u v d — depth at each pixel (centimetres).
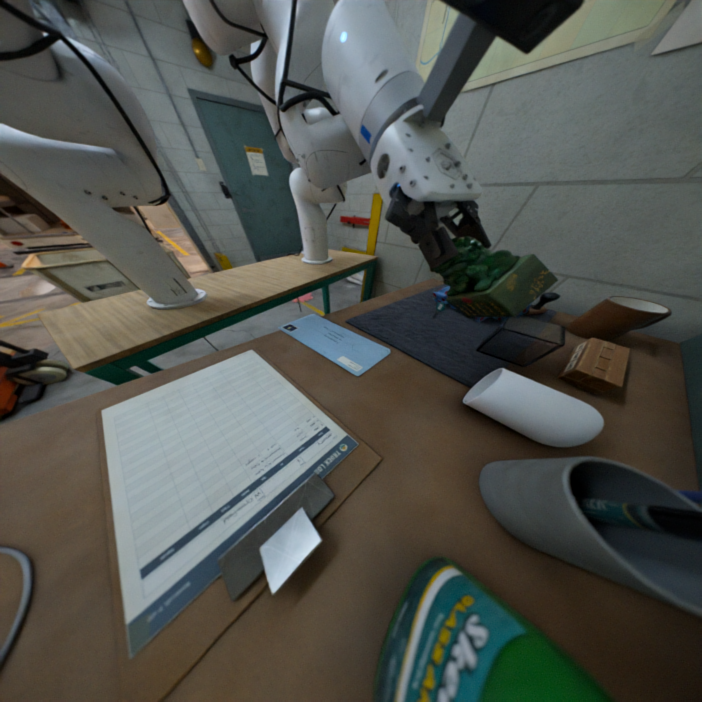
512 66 34.8
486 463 20.5
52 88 18.4
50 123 20.0
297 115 22.5
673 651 12.1
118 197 29.7
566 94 32.9
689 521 9.9
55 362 127.5
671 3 24.6
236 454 20.6
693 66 25.7
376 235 76.5
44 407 112.6
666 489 11.9
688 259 33.9
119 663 11.5
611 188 35.1
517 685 6.6
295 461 20.1
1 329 176.6
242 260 304.3
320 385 28.8
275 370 30.6
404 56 16.1
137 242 33.0
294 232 321.8
